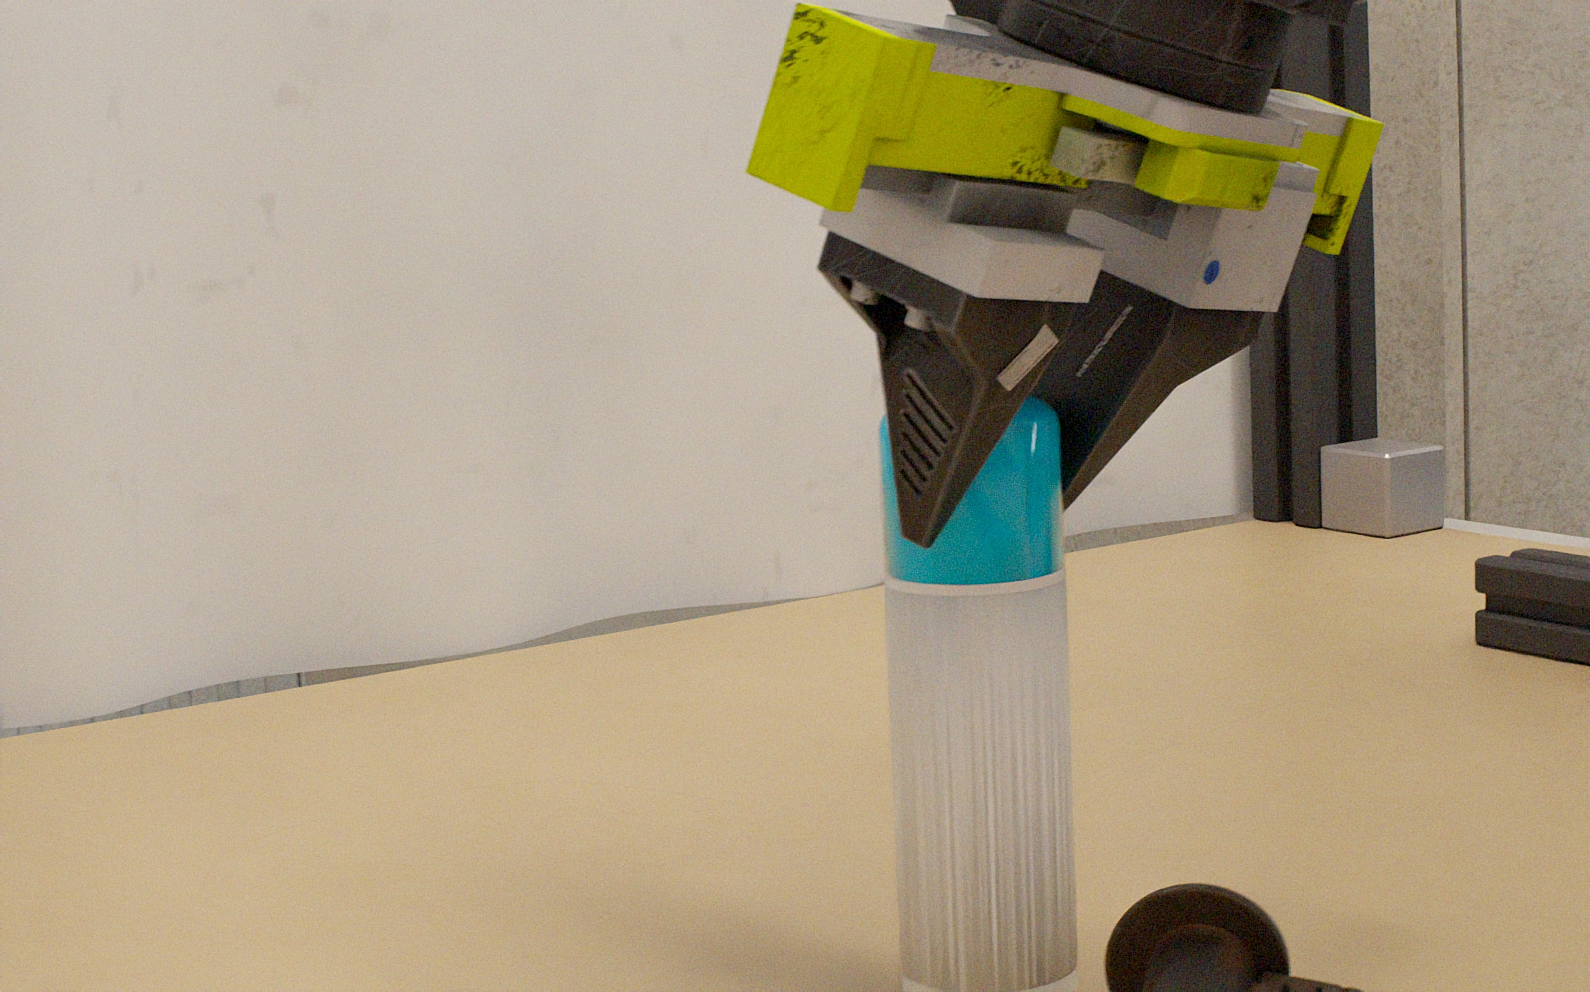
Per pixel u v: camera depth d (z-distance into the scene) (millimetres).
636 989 605
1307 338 1140
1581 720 803
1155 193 516
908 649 563
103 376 897
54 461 885
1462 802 722
